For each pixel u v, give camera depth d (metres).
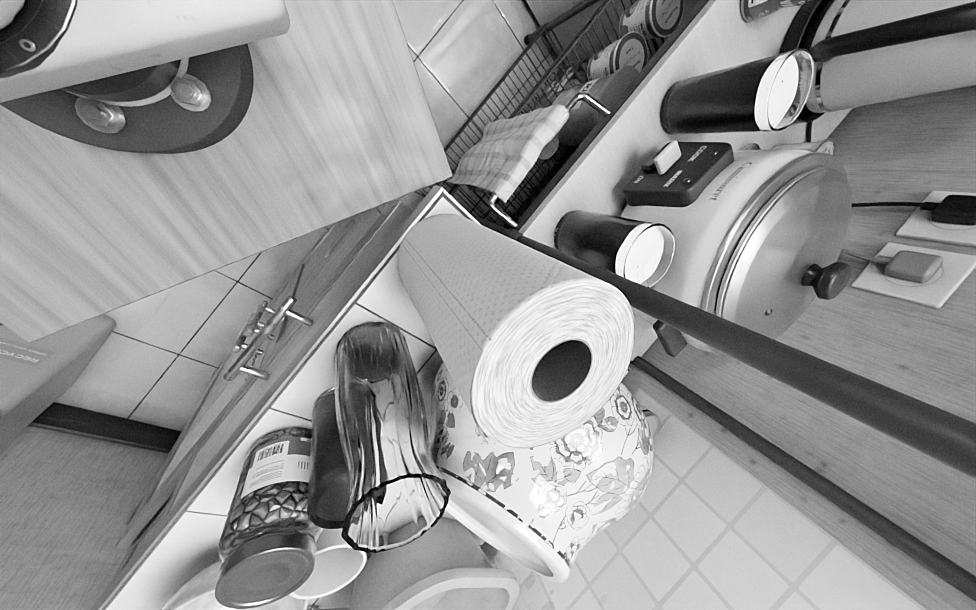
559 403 0.184
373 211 0.594
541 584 0.536
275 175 0.327
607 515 0.264
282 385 0.341
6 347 0.659
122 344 0.919
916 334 0.407
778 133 0.531
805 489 0.399
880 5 0.387
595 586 0.487
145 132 0.247
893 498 0.353
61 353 0.720
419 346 0.395
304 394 0.355
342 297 0.395
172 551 0.359
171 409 1.035
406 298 0.364
